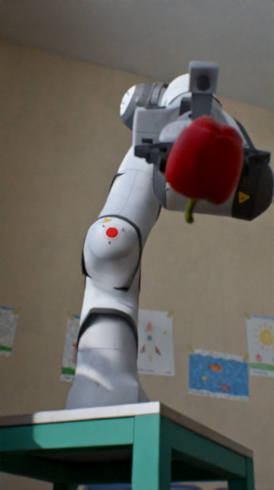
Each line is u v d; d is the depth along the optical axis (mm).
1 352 2518
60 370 2563
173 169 606
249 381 2820
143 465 794
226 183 595
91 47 3293
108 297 1194
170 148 659
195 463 945
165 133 714
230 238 3153
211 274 3017
